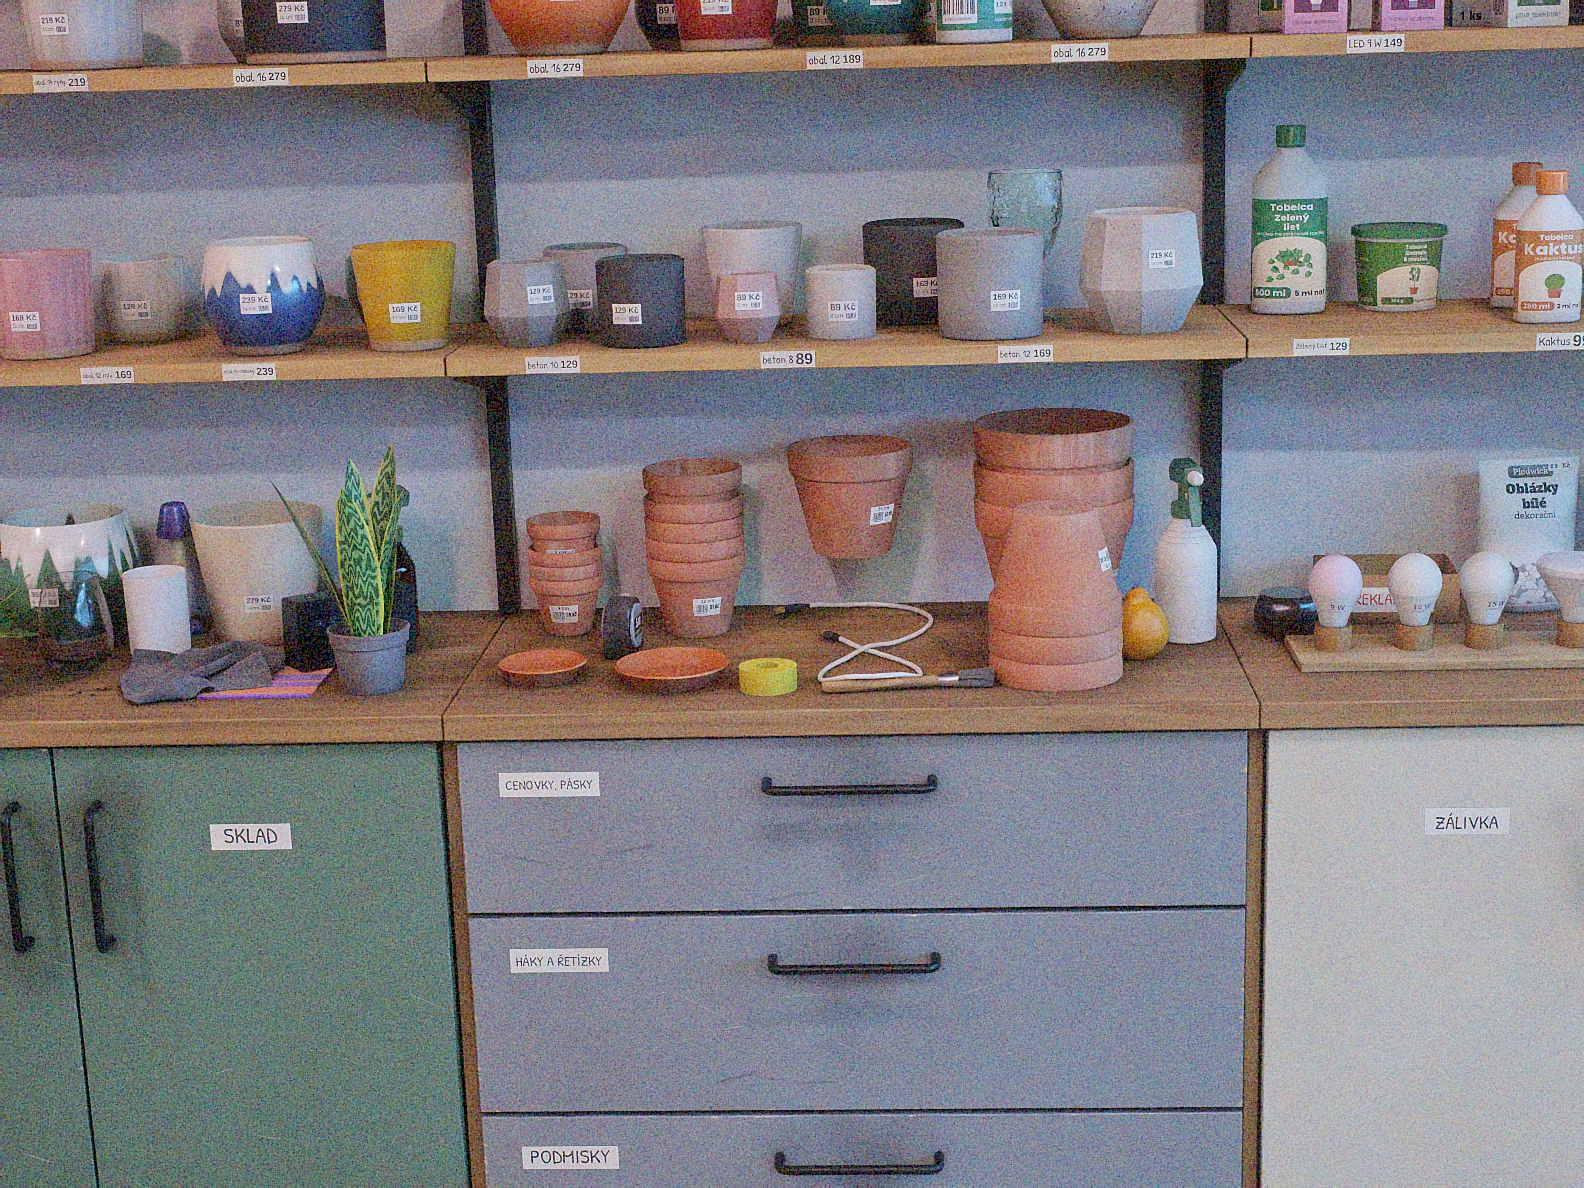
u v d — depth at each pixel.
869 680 2.646
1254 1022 2.687
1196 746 2.594
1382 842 2.609
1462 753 2.582
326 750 2.642
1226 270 2.929
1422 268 2.775
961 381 2.976
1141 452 2.986
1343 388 2.956
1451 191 2.894
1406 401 2.956
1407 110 2.874
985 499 2.812
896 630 2.906
